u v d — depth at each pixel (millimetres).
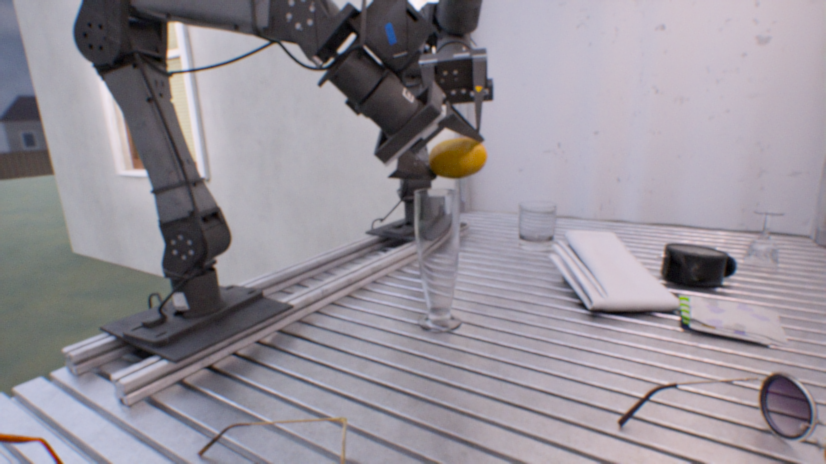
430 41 777
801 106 1024
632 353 581
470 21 691
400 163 592
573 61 1257
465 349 608
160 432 465
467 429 451
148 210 3126
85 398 535
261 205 2472
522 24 1308
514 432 454
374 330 672
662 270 820
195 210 577
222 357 607
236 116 2411
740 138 1093
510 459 416
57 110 3507
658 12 1123
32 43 3469
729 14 1054
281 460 420
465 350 608
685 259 775
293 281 873
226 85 2396
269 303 693
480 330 659
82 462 427
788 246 992
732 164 1114
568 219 1322
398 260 951
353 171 2070
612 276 734
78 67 3181
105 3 519
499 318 703
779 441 419
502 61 1359
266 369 576
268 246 2522
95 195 3500
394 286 855
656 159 1203
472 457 414
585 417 462
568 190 1352
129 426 481
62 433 484
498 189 1461
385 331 679
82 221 3733
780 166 1071
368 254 1053
